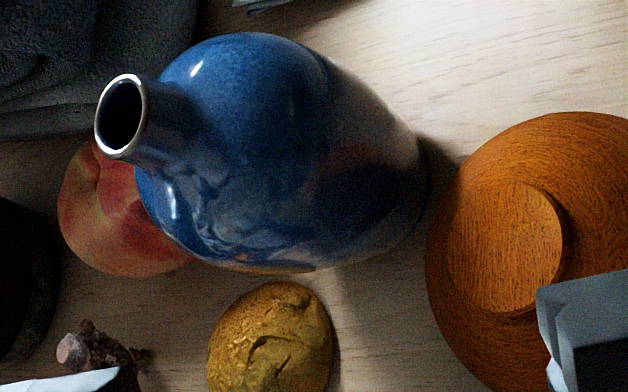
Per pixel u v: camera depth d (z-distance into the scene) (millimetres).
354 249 387
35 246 596
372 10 466
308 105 346
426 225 424
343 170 355
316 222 356
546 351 331
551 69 394
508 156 351
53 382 95
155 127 329
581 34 388
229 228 347
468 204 347
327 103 352
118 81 340
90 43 486
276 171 339
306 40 493
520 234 330
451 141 422
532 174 338
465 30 427
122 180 452
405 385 418
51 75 505
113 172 454
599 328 82
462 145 418
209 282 513
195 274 522
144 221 453
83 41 478
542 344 330
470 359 360
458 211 349
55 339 601
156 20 529
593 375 80
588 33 386
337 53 477
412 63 444
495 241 337
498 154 356
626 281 90
